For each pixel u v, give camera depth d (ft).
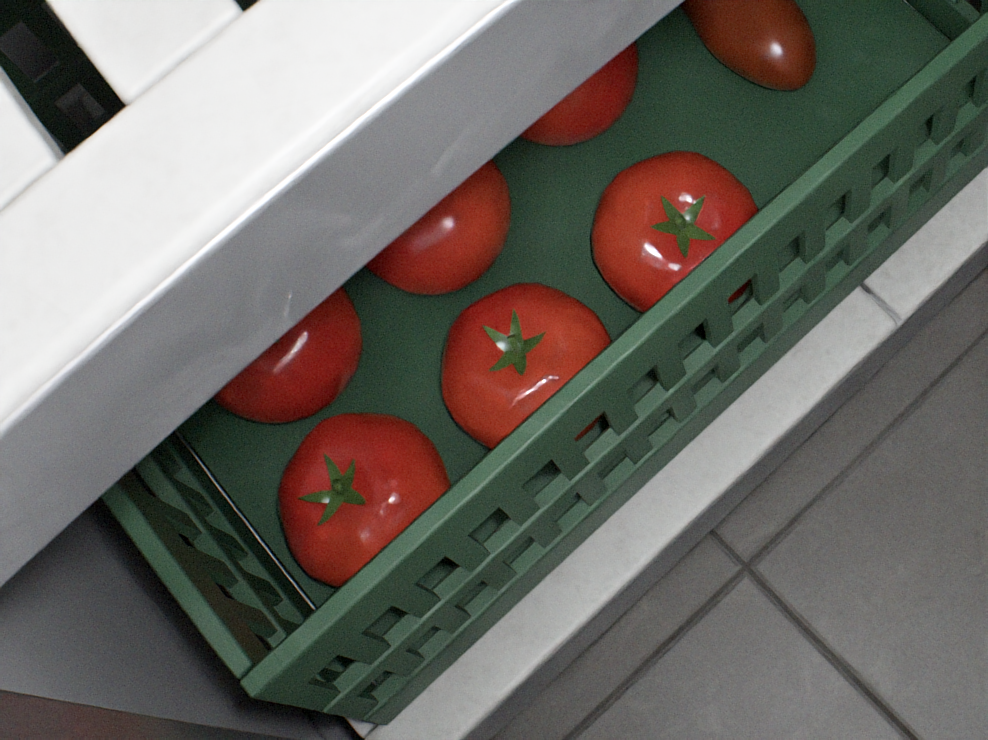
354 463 1.688
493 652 1.832
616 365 1.486
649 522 1.910
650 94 2.116
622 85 1.974
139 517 1.392
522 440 1.447
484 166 1.894
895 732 2.504
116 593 1.874
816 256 1.784
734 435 1.962
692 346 1.971
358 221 0.749
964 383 2.760
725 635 2.554
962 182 2.064
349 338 1.825
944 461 2.699
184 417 0.743
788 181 2.073
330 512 1.682
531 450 1.461
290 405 1.785
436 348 1.950
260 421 1.817
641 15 0.834
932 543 2.638
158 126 0.668
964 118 1.868
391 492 1.690
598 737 2.472
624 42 0.841
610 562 1.887
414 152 0.746
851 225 1.802
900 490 2.674
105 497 1.397
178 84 0.677
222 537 1.689
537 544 1.777
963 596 2.603
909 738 2.501
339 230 0.741
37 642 1.476
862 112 2.121
